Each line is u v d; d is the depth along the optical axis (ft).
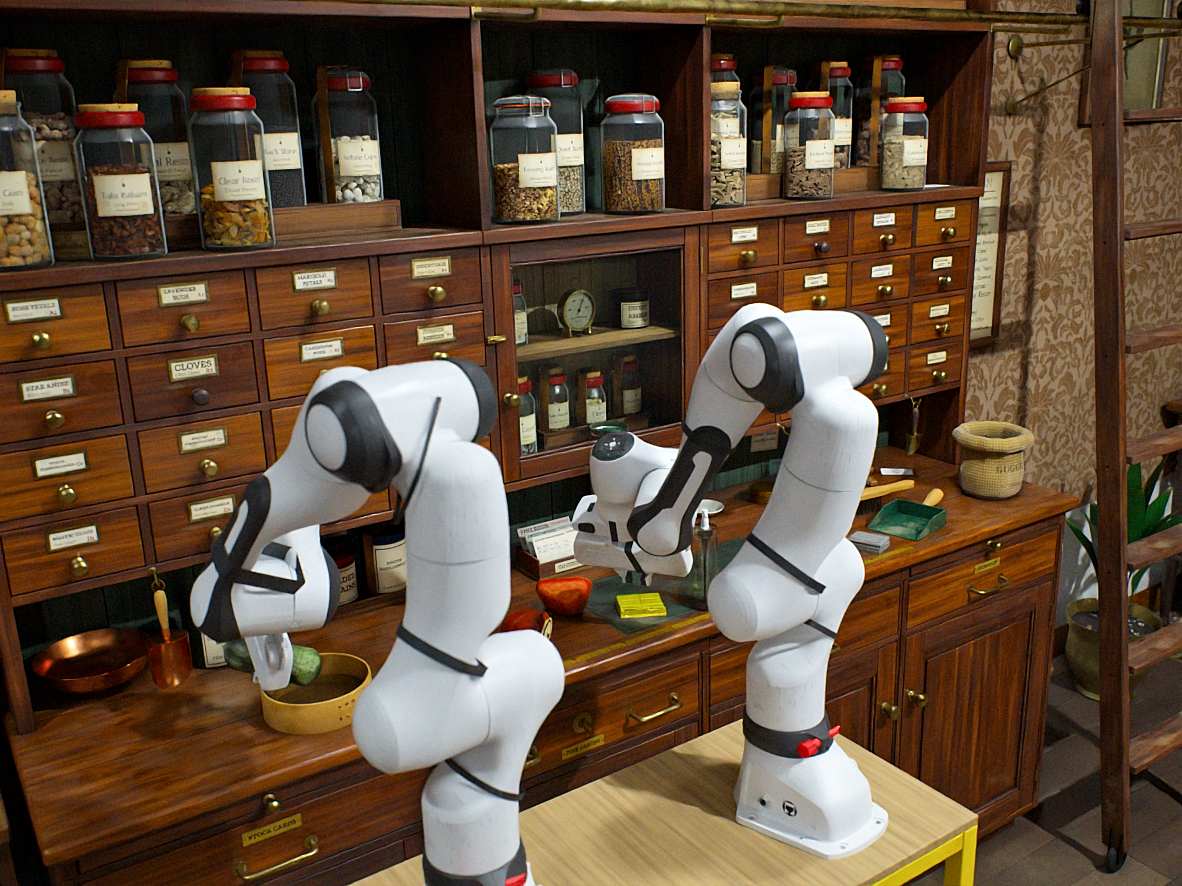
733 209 7.094
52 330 5.075
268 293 5.591
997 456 8.088
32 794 4.910
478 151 6.028
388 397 3.721
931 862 5.003
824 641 4.991
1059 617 11.934
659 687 6.367
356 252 5.754
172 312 5.352
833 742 5.146
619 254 6.745
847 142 8.065
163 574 6.324
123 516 5.434
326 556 4.850
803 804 4.960
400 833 5.583
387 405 3.705
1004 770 8.665
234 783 4.952
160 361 5.371
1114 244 7.709
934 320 8.491
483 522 3.736
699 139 6.886
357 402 3.649
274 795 5.133
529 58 6.894
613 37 7.195
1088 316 10.997
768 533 4.741
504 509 3.833
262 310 5.593
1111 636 8.280
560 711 5.993
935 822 5.093
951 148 8.507
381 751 3.803
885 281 8.092
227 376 5.568
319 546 4.814
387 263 5.911
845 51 8.334
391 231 6.234
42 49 5.160
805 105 7.378
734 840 5.004
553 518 7.772
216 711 5.560
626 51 7.272
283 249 5.541
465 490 3.687
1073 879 8.578
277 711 5.336
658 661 6.318
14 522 5.164
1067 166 10.262
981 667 8.174
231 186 5.355
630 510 5.759
